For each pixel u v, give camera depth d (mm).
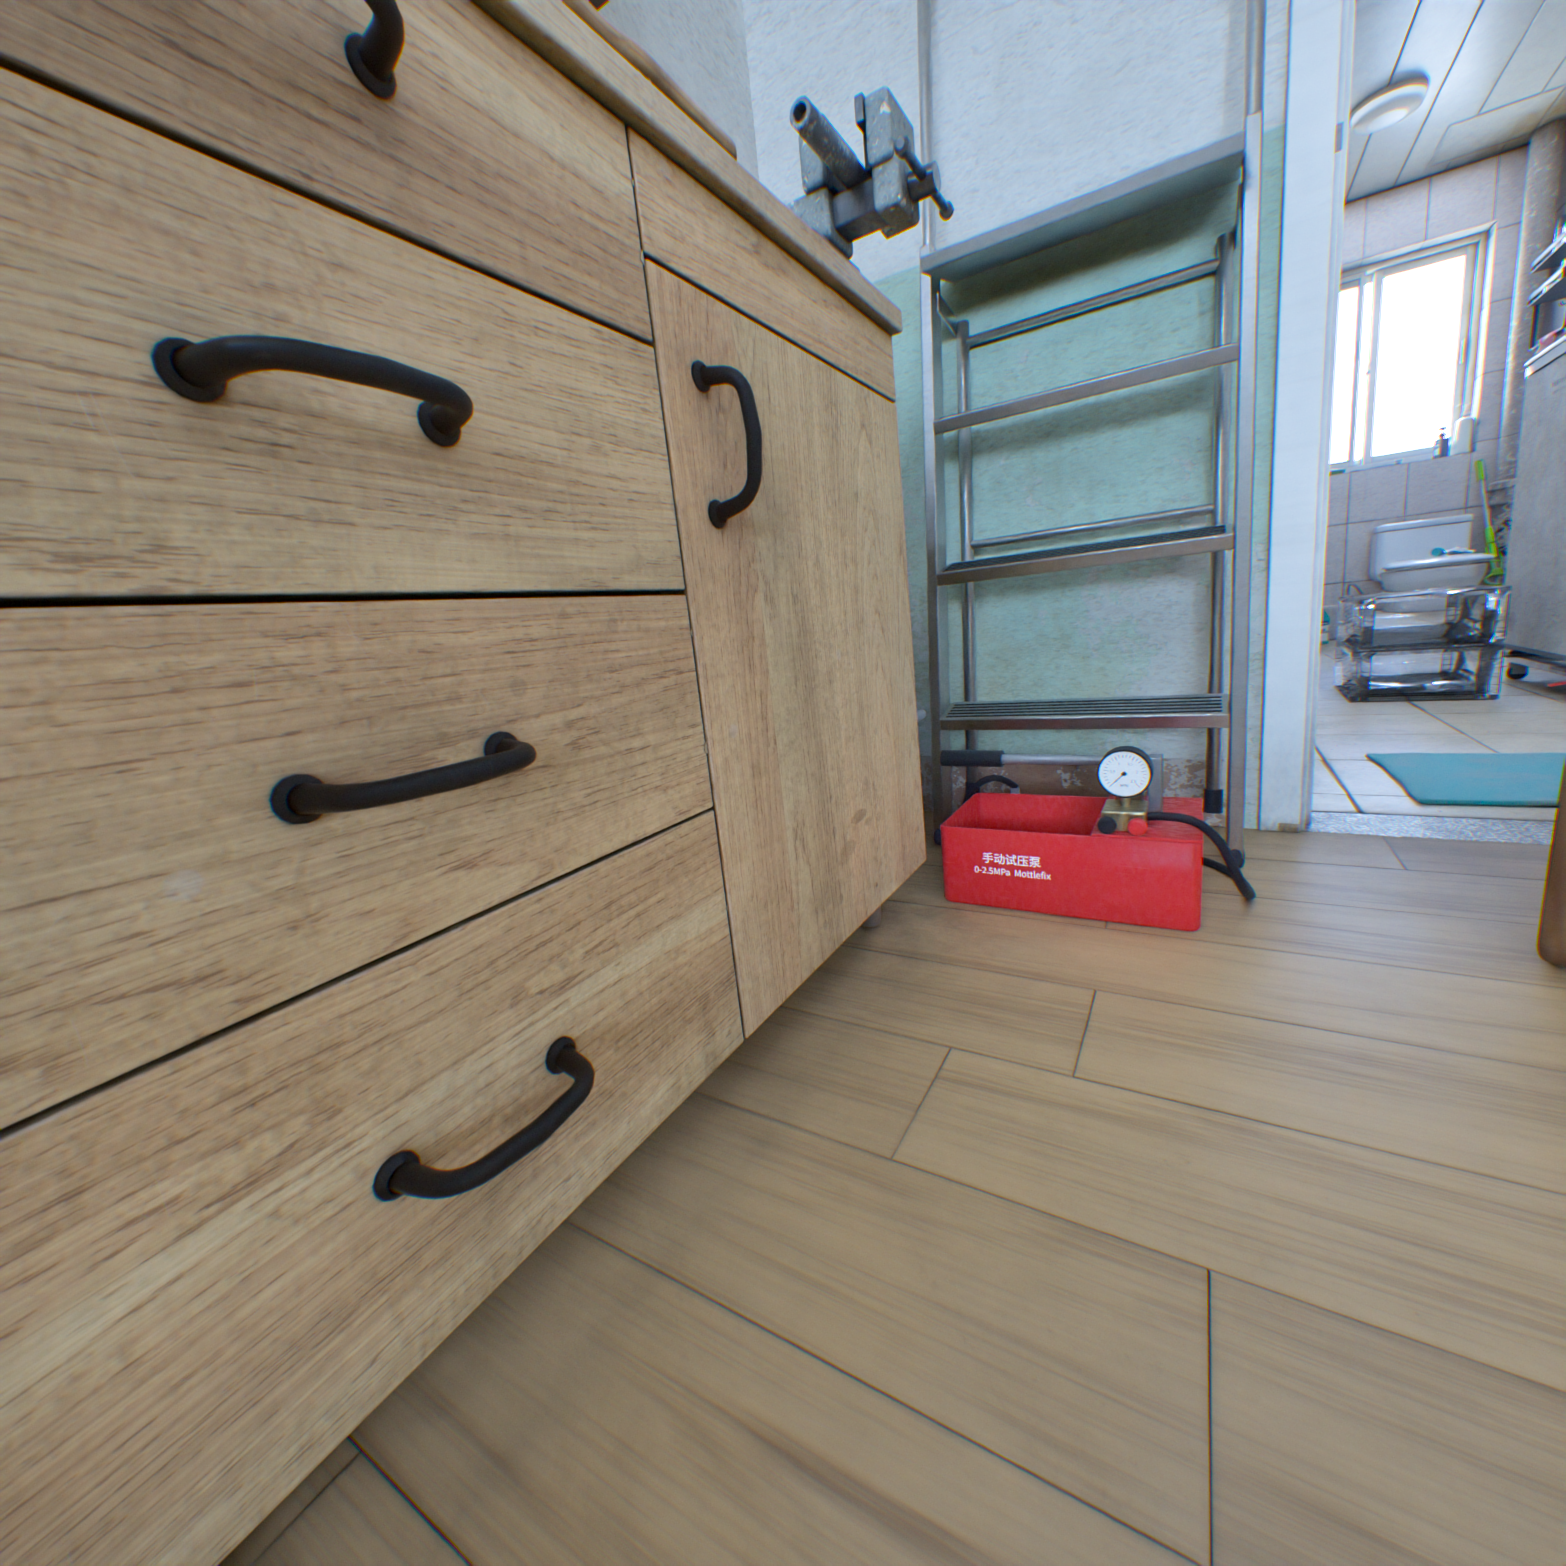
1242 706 939
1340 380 3893
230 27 253
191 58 244
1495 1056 563
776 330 578
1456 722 1721
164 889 241
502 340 353
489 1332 420
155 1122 240
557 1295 440
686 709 485
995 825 1100
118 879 231
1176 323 1036
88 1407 227
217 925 254
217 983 255
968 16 1083
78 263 220
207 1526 255
